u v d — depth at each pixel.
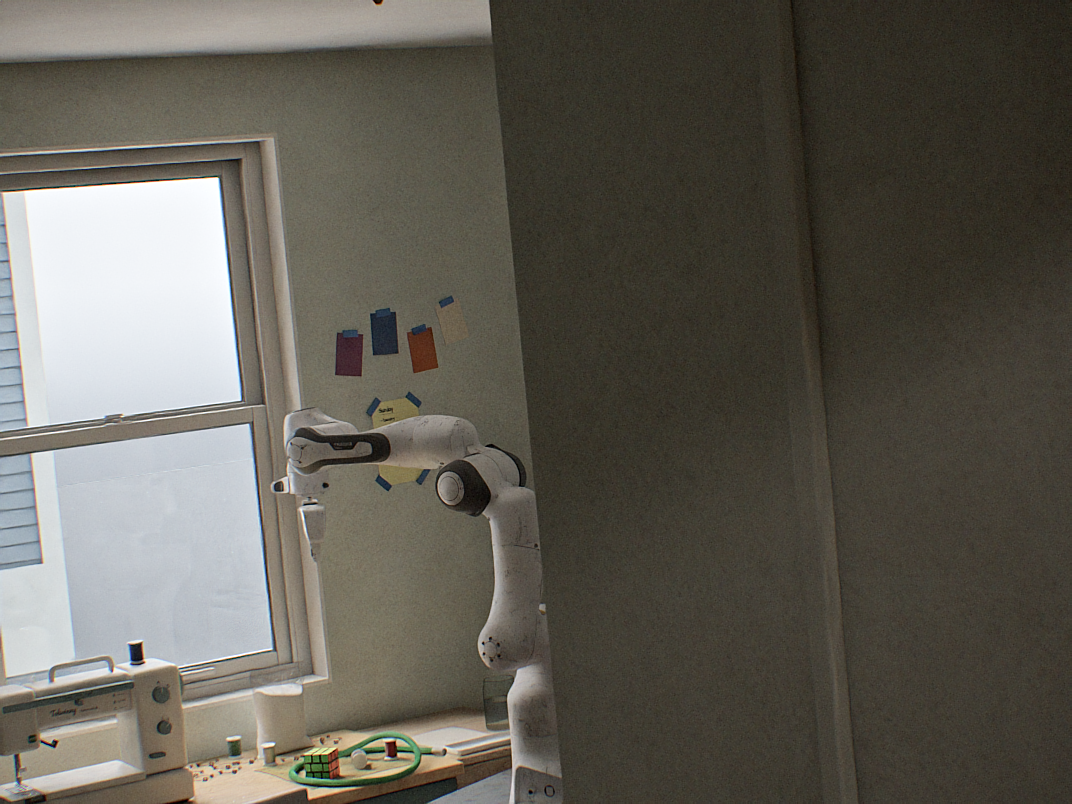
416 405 5.354
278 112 5.154
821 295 1.184
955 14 1.075
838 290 1.172
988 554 1.099
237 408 5.204
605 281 1.354
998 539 1.092
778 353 1.220
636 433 1.345
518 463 4.524
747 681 1.279
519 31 1.403
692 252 1.276
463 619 5.432
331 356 5.232
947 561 1.124
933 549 1.132
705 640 1.309
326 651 5.226
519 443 5.517
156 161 5.071
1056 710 1.071
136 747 4.620
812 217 1.183
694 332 1.283
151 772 4.613
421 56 5.360
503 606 4.398
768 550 1.248
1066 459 1.047
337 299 5.240
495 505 4.420
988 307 1.079
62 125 4.871
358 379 5.271
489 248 5.467
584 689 1.427
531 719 4.424
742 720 1.287
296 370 5.182
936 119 1.094
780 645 1.249
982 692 1.114
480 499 4.404
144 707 4.601
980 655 1.112
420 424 4.525
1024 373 1.064
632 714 1.384
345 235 5.251
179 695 4.645
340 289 5.244
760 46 1.184
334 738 5.112
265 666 5.239
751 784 1.287
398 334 5.329
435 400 5.386
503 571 4.415
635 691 1.378
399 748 4.918
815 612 1.200
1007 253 1.064
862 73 1.136
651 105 1.293
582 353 1.384
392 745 4.848
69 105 4.880
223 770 4.910
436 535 5.389
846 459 1.182
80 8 3.988
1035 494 1.067
